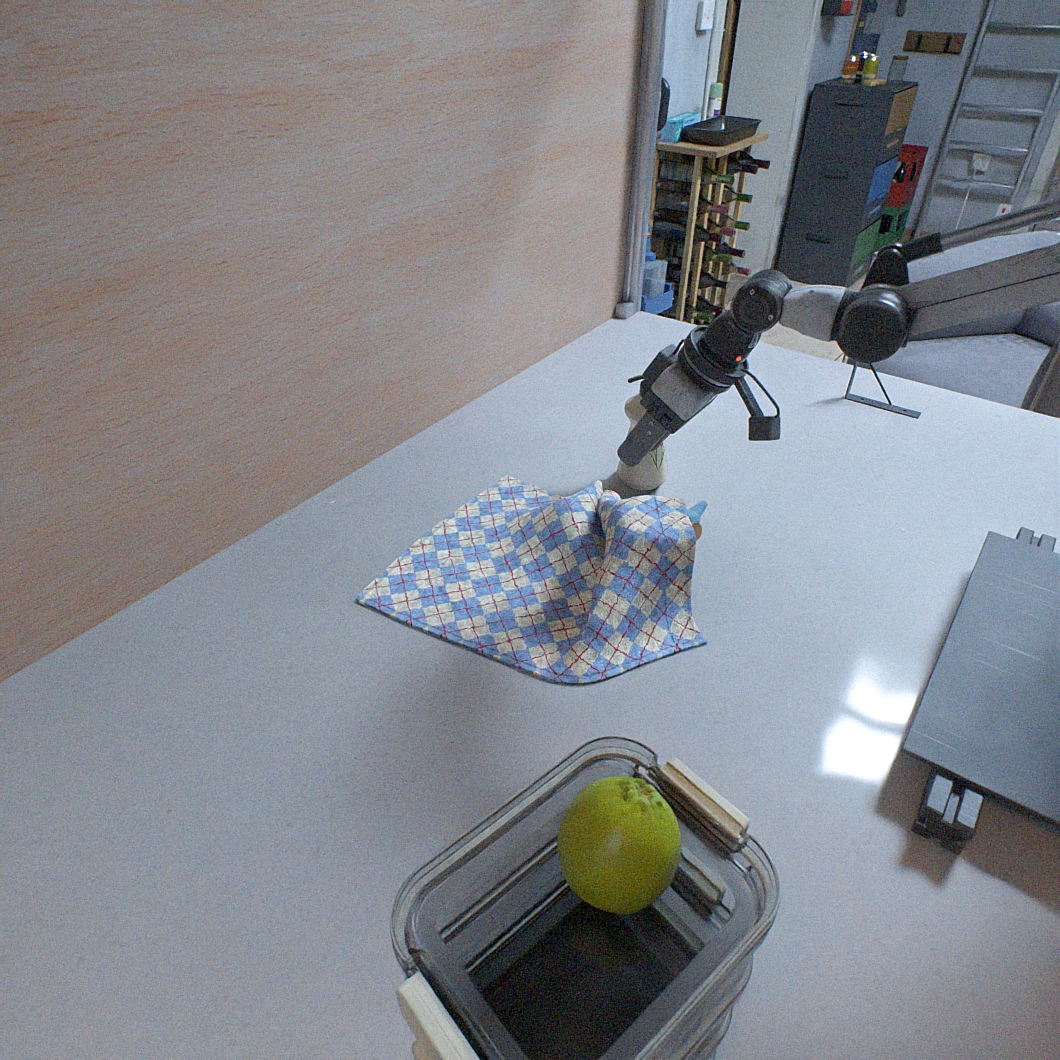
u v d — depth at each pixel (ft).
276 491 3.268
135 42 2.197
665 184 9.007
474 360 4.077
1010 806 2.206
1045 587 2.741
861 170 11.929
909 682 2.581
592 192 4.412
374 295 3.316
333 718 2.455
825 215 12.585
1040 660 2.457
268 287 2.863
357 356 3.366
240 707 2.489
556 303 4.531
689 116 8.751
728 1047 1.718
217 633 2.760
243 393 2.945
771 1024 1.755
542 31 3.573
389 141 3.076
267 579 2.999
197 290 2.634
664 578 2.700
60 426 2.422
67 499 2.528
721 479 3.578
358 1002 1.790
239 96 2.505
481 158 3.550
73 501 2.548
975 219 14.170
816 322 2.142
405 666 2.634
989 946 1.894
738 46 11.812
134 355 2.535
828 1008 1.782
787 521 3.314
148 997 1.798
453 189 3.474
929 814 2.064
